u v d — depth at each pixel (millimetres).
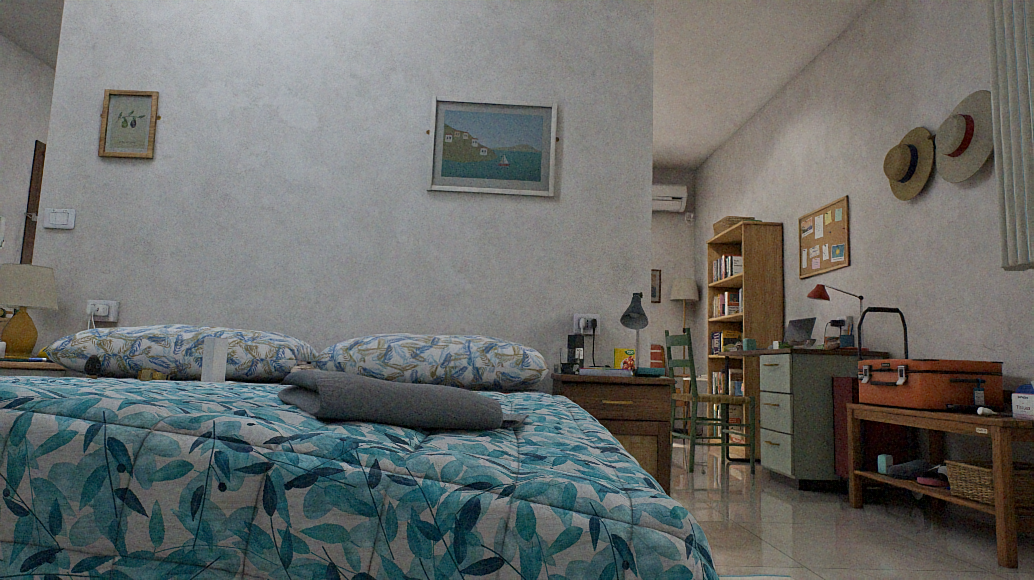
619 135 2700
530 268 2618
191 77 2649
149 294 2540
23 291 2299
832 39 4231
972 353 2913
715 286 5553
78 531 591
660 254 6941
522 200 2650
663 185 6825
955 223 3052
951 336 3049
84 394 757
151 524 594
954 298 3039
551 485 654
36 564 587
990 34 2615
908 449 3196
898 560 2167
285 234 2591
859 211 3857
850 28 4036
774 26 4097
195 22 2676
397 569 599
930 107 3261
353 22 2707
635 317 2427
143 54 2651
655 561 609
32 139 4894
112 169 2590
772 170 5090
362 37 2701
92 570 589
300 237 2592
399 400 833
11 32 4522
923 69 3326
